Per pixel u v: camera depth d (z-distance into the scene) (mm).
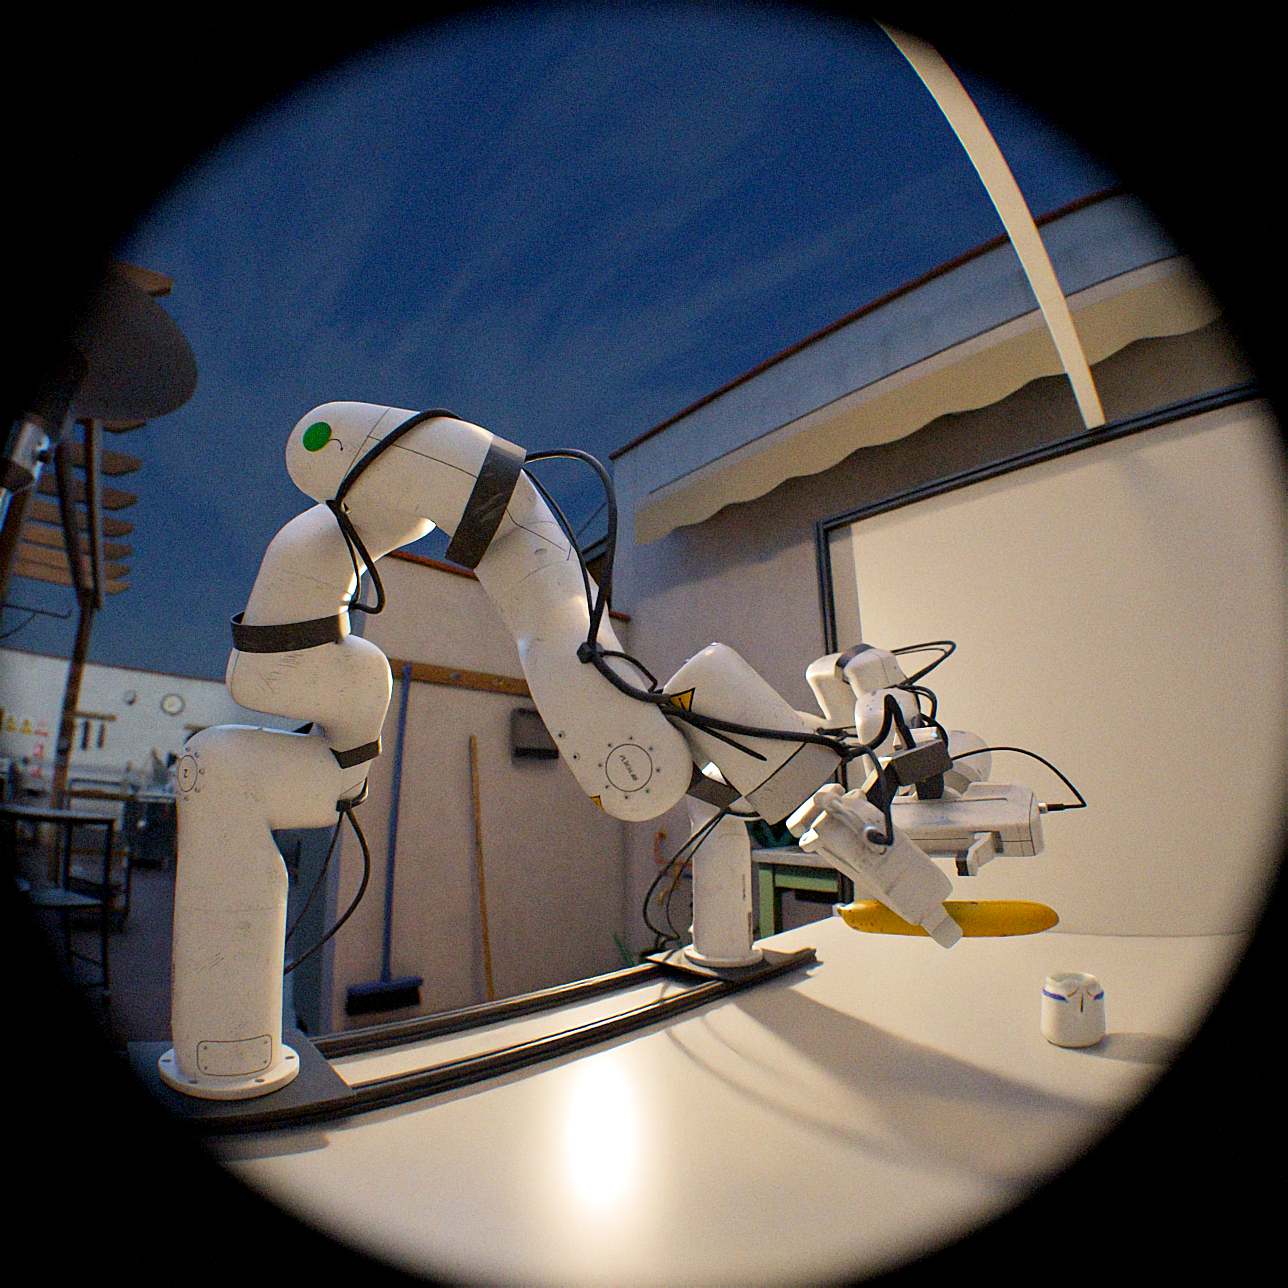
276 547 497
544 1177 381
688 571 2997
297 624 490
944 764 416
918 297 2292
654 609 3133
